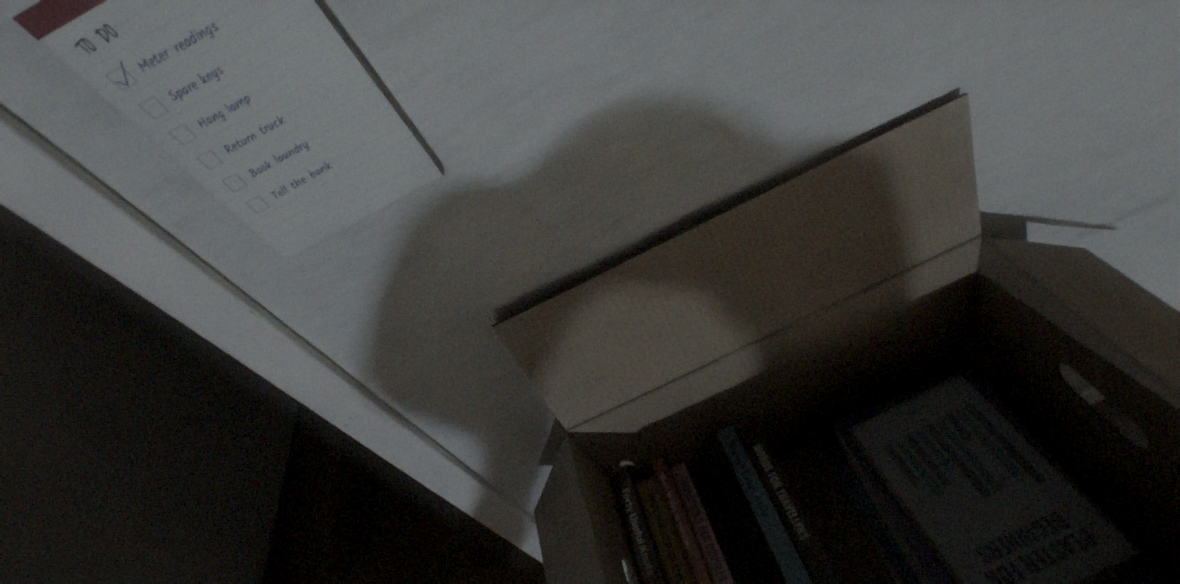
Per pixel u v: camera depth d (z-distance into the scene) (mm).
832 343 642
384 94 396
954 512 556
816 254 560
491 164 462
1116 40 516
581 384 594
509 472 769
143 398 1362
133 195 413
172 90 362
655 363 596
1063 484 538
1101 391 518
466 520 1357
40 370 1181
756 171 525
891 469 602
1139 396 476
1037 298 542
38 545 1060
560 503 623
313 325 530
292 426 1782
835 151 530
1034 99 541
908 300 624
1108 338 479
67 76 356
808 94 483
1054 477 544
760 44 444
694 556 604
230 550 1411
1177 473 478
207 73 360
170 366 1466
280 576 1460
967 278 624
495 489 785
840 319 615
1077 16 490
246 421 1621
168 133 379
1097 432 551
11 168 372
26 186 382
